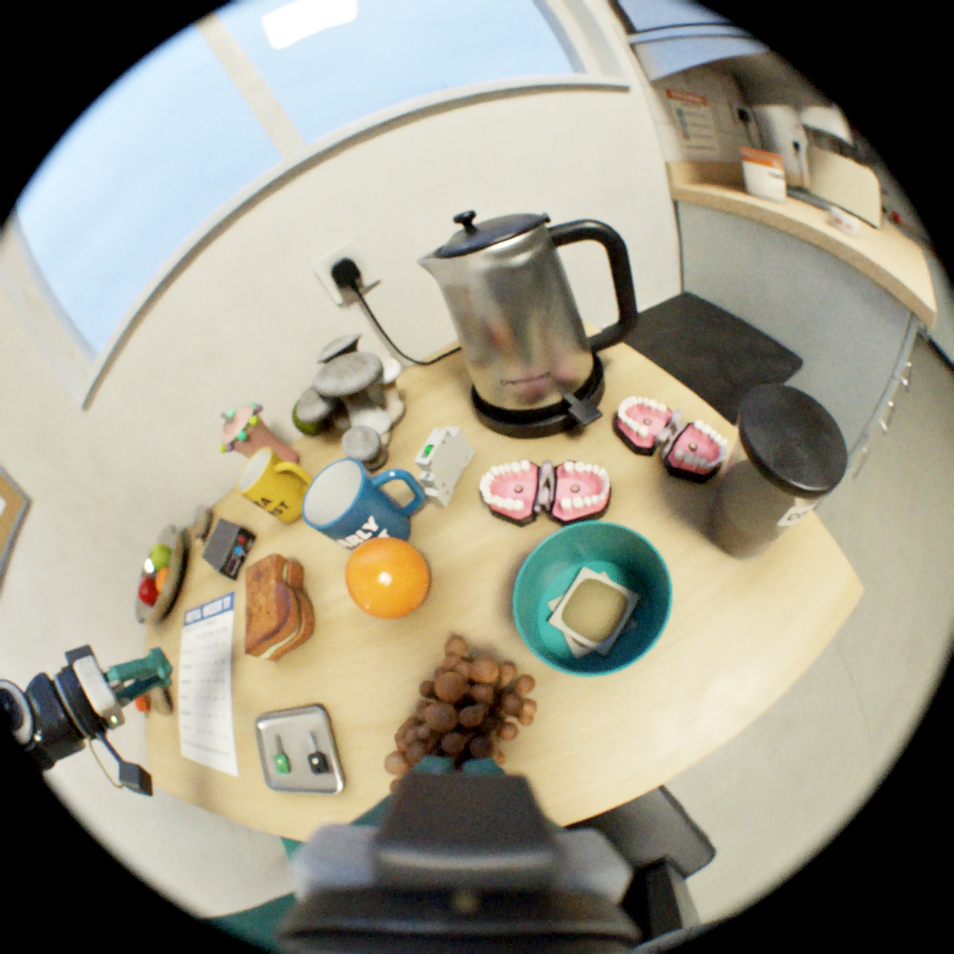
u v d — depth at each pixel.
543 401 0.326
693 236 0.473
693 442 0.262
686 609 0.197
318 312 0.459
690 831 0.223
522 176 0.386
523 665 0.225
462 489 0.355
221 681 0.309
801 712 0.347
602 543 0.220
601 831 0.316
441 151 0.328
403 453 0.430
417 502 0.328
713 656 0.166
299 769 0.208
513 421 0.366
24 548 0.178
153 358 0.368
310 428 0.520
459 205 0.404
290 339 0.470
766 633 0.152
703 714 0.143
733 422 0.358
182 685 0.325
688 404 0.301
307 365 0.514
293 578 0.349
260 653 0.280
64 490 0.357
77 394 0.305
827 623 0.120
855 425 0.281
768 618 0.157
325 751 0.218
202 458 0.542
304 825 0.161
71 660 0.079
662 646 0.190
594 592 0.227
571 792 0.146
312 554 0.386
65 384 0.268
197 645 0.367
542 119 0.305
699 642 0.178
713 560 0.208
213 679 0.315
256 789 0.195
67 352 0.264
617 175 0.400
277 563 0.334
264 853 0.260
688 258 0.534
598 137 0.336
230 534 0.432
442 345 0.581
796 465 0.111
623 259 0.237
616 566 0.240
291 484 0.418
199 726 0.267
